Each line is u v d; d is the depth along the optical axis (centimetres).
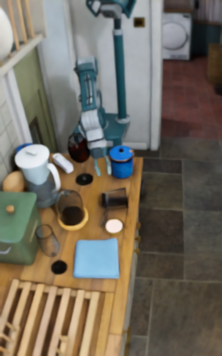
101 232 106.9
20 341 78.4
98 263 96.5
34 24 94.6
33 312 82.6
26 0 81.8
